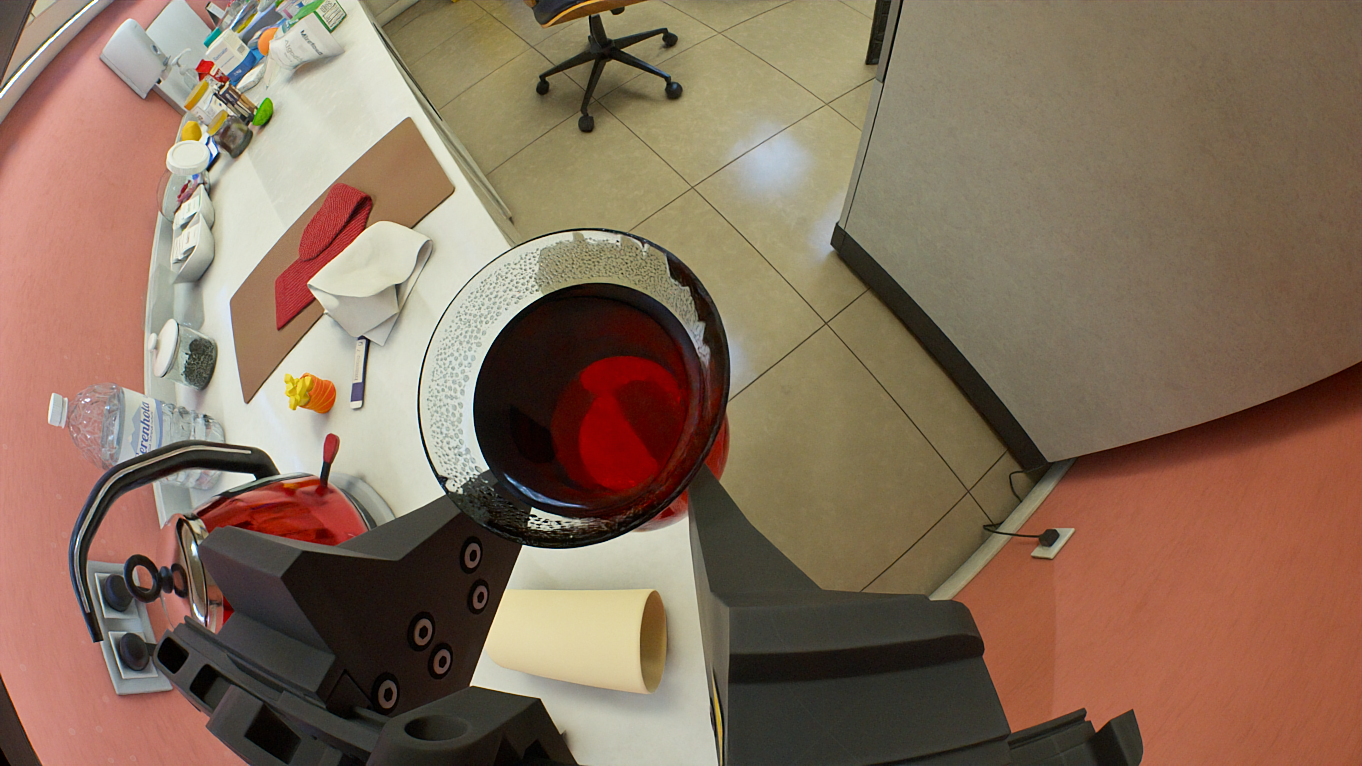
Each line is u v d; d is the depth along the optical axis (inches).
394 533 3.08
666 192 58.09
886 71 27.42
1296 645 4.70
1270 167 8.02
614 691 12.60
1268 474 12.35
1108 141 16.30
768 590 2.60
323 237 18.68
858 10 65.60
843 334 50.45
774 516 46.25
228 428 17.23
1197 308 16.01
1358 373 6.64
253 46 31.39
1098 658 16.41
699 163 58.82
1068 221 22.17
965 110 23.85
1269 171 8.17
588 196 59.44
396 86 22.12
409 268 17.35
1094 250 21.50
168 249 21.88
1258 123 7.56
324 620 2.02
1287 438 11.89
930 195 32.41
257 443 16.68
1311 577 5.78
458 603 3.37
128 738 4.65
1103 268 21.55
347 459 15.79
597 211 58.57
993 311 34.26
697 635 12.87
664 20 69.07
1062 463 41.21
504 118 66.38
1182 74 10.04
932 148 28.79
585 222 58.32
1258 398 13.41
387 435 15.83
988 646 26.77
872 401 48.13
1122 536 23.25
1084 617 20.42
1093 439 30.30
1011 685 20.86
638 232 56.91
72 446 9.18
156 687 7.87
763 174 57.23
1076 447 32.96
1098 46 13.21
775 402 49.37
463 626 3.40
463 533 3.51
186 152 19.99
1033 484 43.19
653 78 64.64
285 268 19.13
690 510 3.96
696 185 57.92
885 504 45.12
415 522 3.26
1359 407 6.04
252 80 27.65
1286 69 4.60
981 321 36.53
